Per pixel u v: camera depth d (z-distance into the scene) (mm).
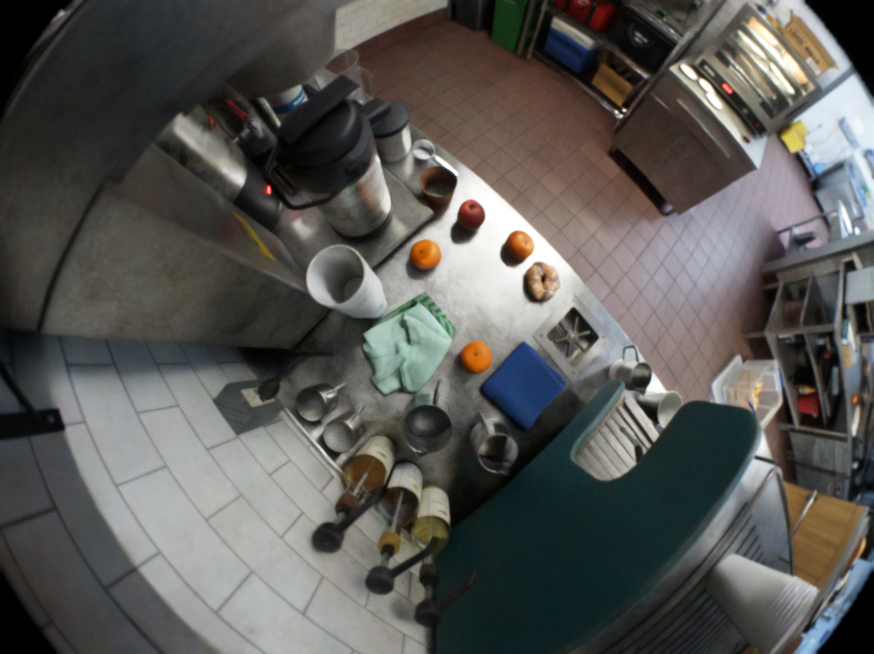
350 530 434
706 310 1587
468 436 659
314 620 224
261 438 438
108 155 93
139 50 58
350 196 458
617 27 987
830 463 838
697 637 173
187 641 99
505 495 546
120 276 164
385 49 1724
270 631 173
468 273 682
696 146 1029
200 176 389
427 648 287
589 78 1553
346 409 663
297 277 521
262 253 411
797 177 1718
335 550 276
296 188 683
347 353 671
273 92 214
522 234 639
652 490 274
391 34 1643
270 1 94
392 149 647
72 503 96
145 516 163
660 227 1625
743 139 778
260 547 263
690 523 193
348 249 414
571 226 1617
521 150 1651
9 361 79
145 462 207
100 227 120
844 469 656
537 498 458
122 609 73
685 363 1564
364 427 653
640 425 568
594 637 182
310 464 504
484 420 560
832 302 951
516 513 464
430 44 1728
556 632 198
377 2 1276
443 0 1527
